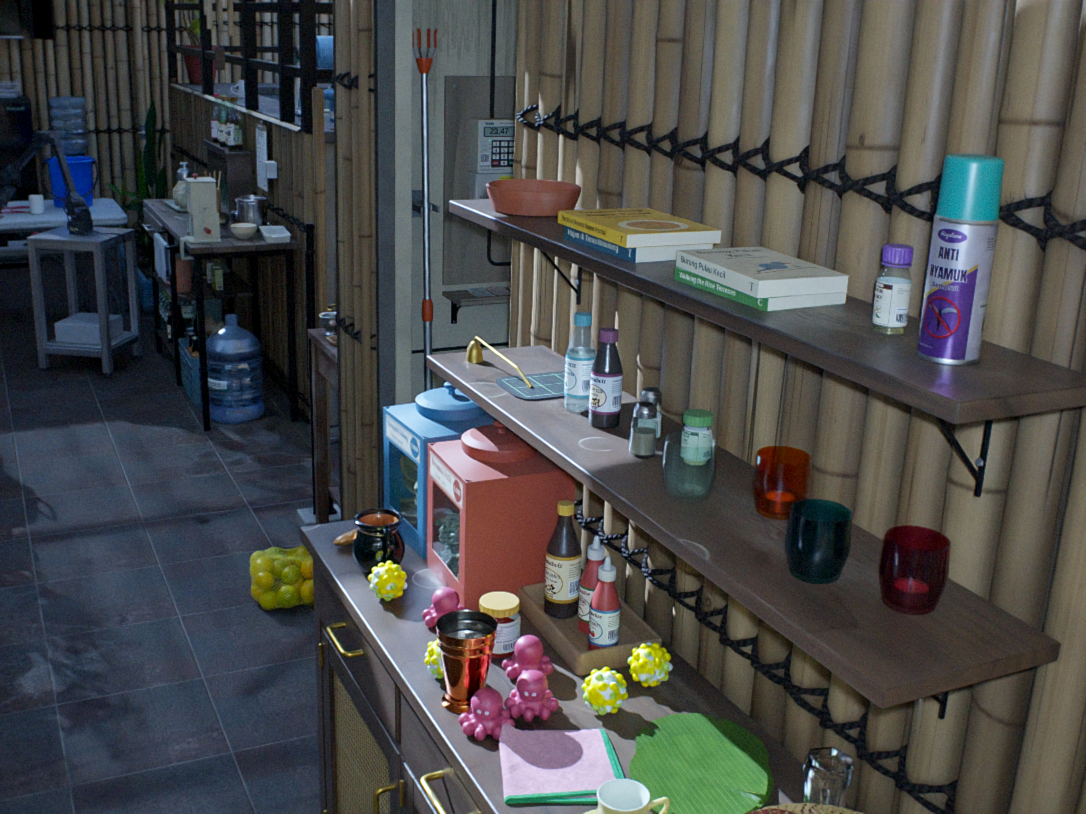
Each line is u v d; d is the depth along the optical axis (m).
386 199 3.339
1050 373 1.151
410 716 1.878
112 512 4.524
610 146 2.033
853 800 1.648
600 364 1.788
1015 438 1.309
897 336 1.271
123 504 4.601
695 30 1.764
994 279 1.291
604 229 1.643
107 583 3.963
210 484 4.829
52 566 4.067
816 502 1.561
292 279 5.401
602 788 1.438
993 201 1.120
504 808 1.535
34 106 8.956
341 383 3.715
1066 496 1.273
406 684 1.820
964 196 1.119
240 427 5.504
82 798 2.872
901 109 1.427
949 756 1.456
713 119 1.743
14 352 6.564
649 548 2.052
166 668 3.464
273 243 5.302
